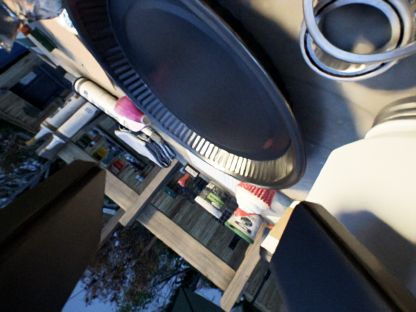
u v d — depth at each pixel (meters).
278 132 0.194
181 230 0.865
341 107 0.128
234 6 0.117
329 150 0.171
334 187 0.090
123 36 0.230
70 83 3.380
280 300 4.703
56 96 3.944
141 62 0.255
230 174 0.327
